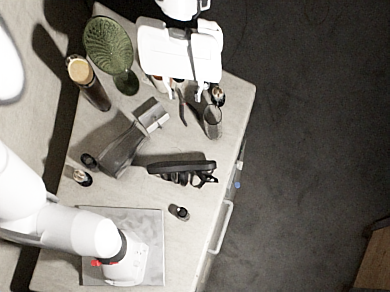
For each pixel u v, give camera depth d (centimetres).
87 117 85.5
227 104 88.7
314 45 173.2
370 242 169.4
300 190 179.1
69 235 49.9
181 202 89.7
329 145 178.6
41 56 82.2
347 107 177.8
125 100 86.0
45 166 91.4
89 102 85.2
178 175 87.2
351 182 181.8
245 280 180.5
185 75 60.7
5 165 36.6
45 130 88.1
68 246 51.3
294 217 180.2
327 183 180.4
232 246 178.0
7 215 41.0
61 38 87.2
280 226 179.8
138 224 87.6
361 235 185.3
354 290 168.7
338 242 184.3
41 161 89.4
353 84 177.0
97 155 86.4
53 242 50.9
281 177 177.3
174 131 87.8
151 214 87.7
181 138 88.2
